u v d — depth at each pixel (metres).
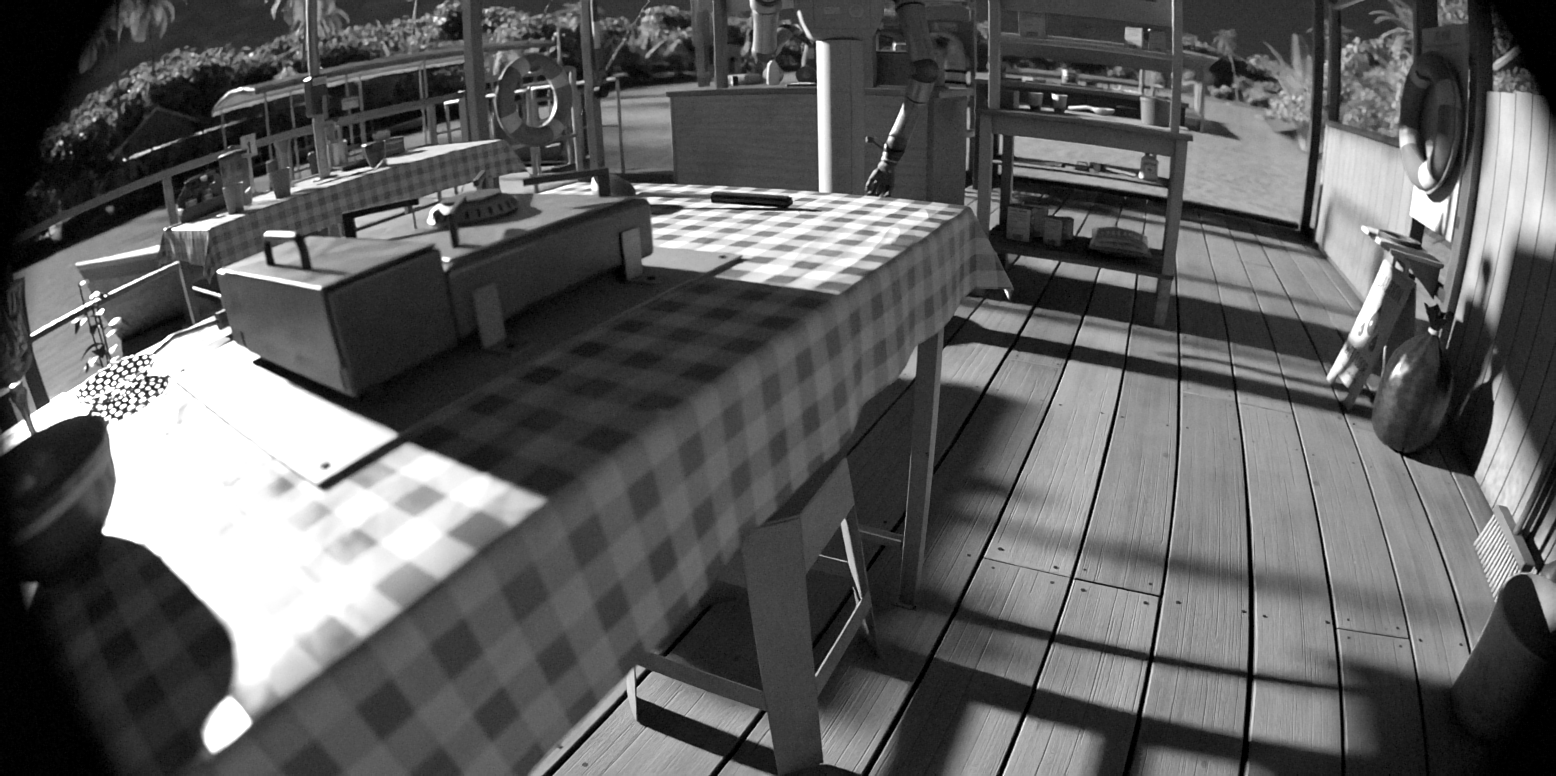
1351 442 1.685
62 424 0.283
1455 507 1.330
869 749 0.974
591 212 0.608
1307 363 2.193
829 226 0.845
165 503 0.321
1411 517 1.328
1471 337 1.575
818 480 0.865
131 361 0.519
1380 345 1.726
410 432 0.410
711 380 0.469
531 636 0.333
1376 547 1.257
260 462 0.372
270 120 31.083
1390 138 2.277
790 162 2.860
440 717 0.277
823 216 0.895
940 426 1.861
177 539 0.291
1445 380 1.428
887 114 2.585
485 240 0.527
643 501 0.407
